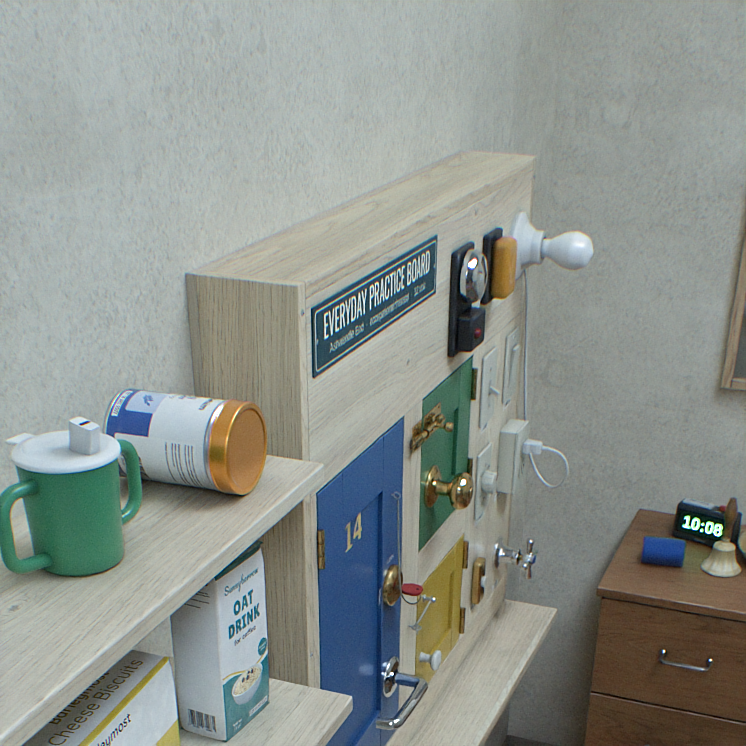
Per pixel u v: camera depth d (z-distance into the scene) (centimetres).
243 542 108.7
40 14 100.2
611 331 269.7
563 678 318.9
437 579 194.7
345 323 138.5
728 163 244.8
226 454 109.3
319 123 151.8
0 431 106.3
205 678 124.1
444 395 178.7
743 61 235.1
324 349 134.5
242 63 131.6
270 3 134.6
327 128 154.1
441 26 183.1
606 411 279.1
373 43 161.8
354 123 161.3
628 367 272.3
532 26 225.1
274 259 135.1
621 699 263.1
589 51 243.6
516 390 216.6
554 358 277.2
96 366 117.8
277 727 130.1
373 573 167.6
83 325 114.5
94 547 99.2
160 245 123.9
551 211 261.4
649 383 272.5
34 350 108.4
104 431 112.8
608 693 263.4
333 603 153.7
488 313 190.9
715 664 251.0
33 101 101.6
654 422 276.5
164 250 124.8
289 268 131.7
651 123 246.1
